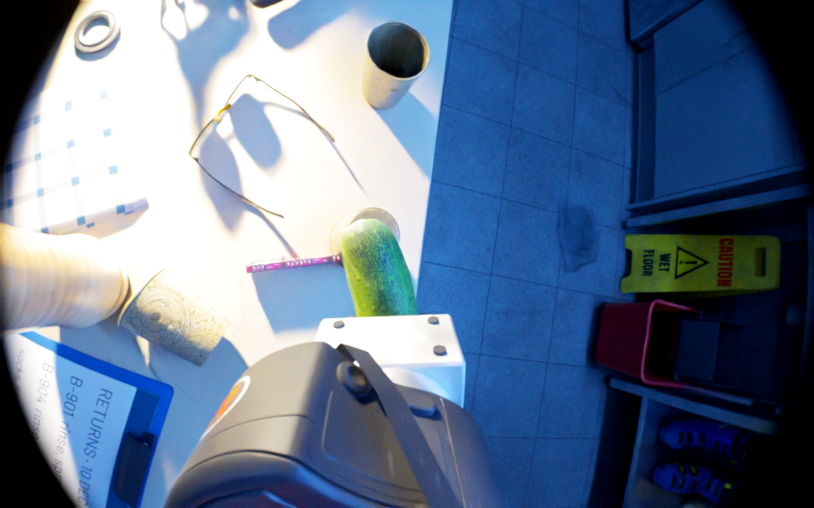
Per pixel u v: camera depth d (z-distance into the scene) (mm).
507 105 1420
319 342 113
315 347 111
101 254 353
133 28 418
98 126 396
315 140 476
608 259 1507
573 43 1542
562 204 1459
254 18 463
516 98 1434
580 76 1536
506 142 1407
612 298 1501
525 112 1441
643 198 1533
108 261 359
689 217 1229
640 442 1231
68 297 289
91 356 385
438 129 1332
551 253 1430
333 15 493
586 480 1418
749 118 1036
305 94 476
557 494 1376
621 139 1575
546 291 1413
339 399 97
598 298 1480
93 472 371
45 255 259
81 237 350
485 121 1388
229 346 432
